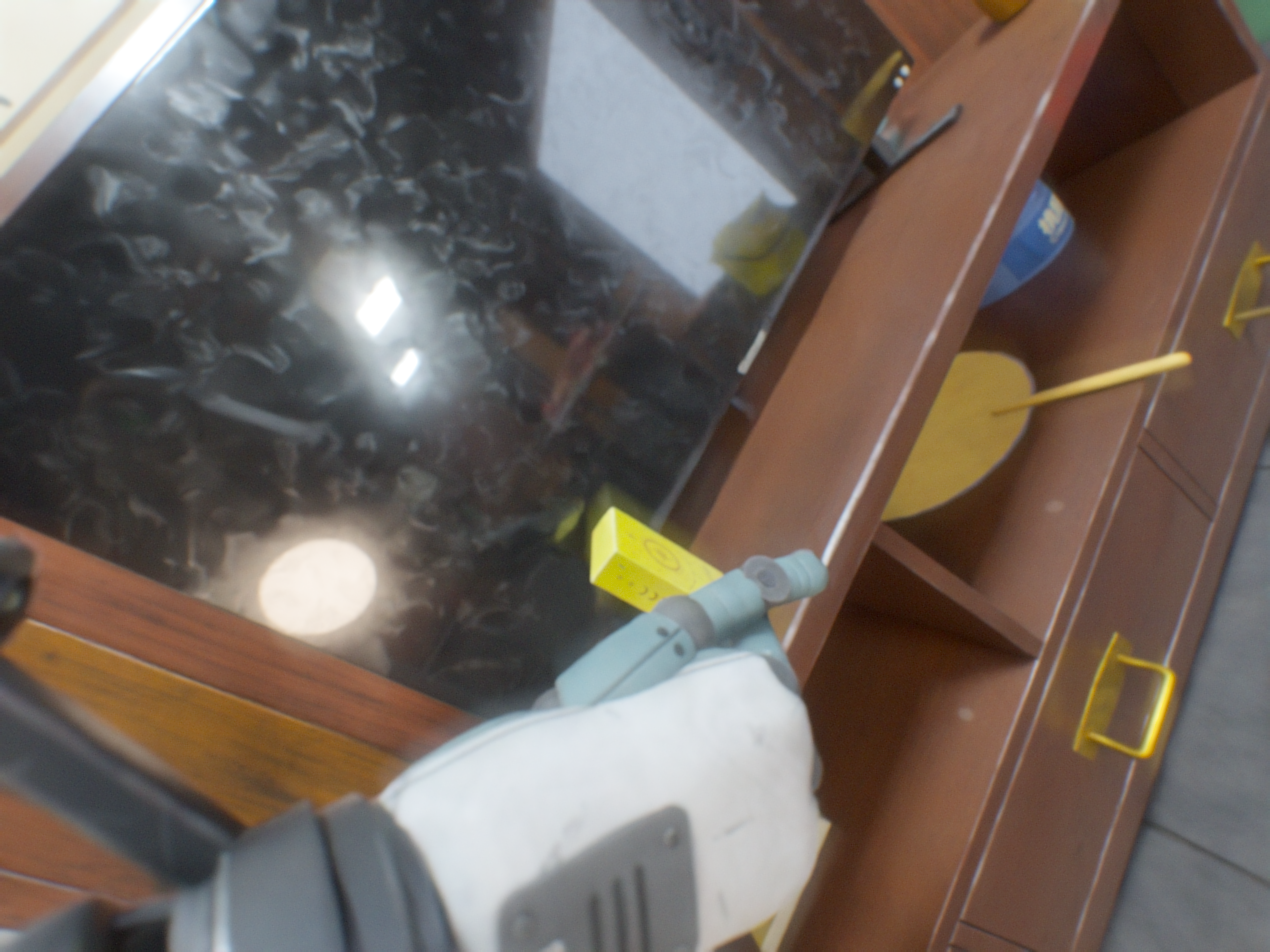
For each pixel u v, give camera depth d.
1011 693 0.349
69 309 0.284
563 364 0.380
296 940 0.052
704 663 0.106
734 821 0.087
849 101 0.470
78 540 0.286
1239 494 0.442
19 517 0.278
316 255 0.325
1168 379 0.395
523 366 0.370
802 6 0.451
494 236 0.362
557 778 0.077
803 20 0.452
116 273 0.291
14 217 0.276
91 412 0.288
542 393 0.374
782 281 0.445
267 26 0.316
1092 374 0.427
